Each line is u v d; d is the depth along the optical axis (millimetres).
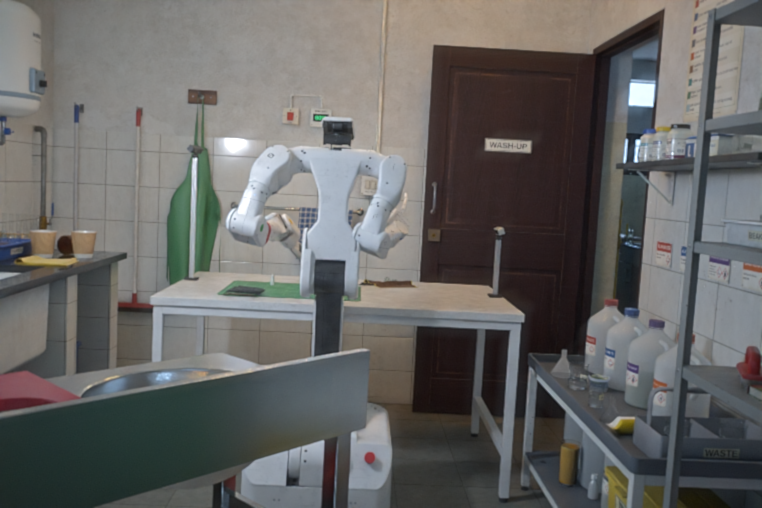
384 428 2775
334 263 2829
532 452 3204
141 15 4151
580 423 2474
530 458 3130
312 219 4215
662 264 3059
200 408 1196
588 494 2748
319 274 2798
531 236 4167
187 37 4170
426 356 4211
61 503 1040
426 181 4118
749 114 1629
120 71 4175
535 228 4174
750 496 2320
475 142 4113
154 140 4213
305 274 2785
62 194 4225
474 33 4221
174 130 4216
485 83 4084
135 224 4209
